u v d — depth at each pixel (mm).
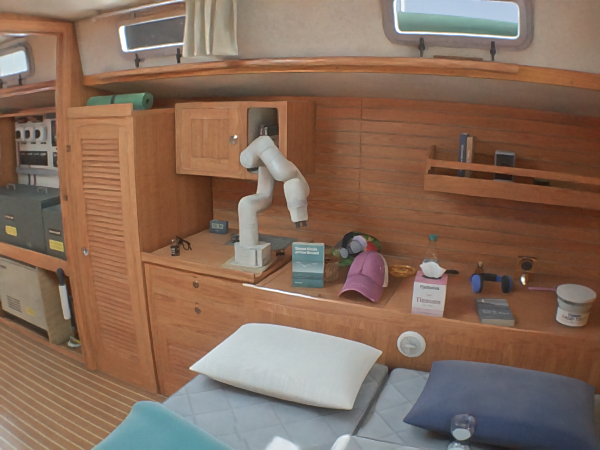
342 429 1294
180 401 1400
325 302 1707
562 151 1894
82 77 2226
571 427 1051
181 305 2139
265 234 2553
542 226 2003
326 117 2303
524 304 1718
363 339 1680
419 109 2117
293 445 1216
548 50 1388
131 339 2338
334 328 1716
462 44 1481
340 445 1052
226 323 2055
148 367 2321
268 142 1895
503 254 2105
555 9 1309
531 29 1369
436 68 1568
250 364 1425
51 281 2674
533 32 1381
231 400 1418
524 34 1375
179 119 2256
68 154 2217
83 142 2166
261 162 1985
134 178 2066
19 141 2974
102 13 1985
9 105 2974
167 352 2256
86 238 2294
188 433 1190
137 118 2026
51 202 2535
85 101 2276
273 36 1760
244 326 1702
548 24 1345
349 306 1673
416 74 1639
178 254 2184
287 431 1275
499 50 1461
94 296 2371
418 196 2212
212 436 1201
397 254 2322
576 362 1382
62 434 1917
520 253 2071
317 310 1728
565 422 1067
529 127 1933
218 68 1856
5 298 2919
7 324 2911
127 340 2345
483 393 1216
